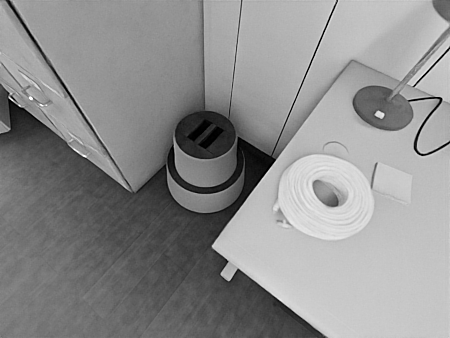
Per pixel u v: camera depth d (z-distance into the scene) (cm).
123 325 98.3
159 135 115.5
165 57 89.9
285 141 118.1
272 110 108.7
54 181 127.6
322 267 42.9
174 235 117.3
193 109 128.5
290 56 85.1
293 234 45.5
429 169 54.7
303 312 39.4
